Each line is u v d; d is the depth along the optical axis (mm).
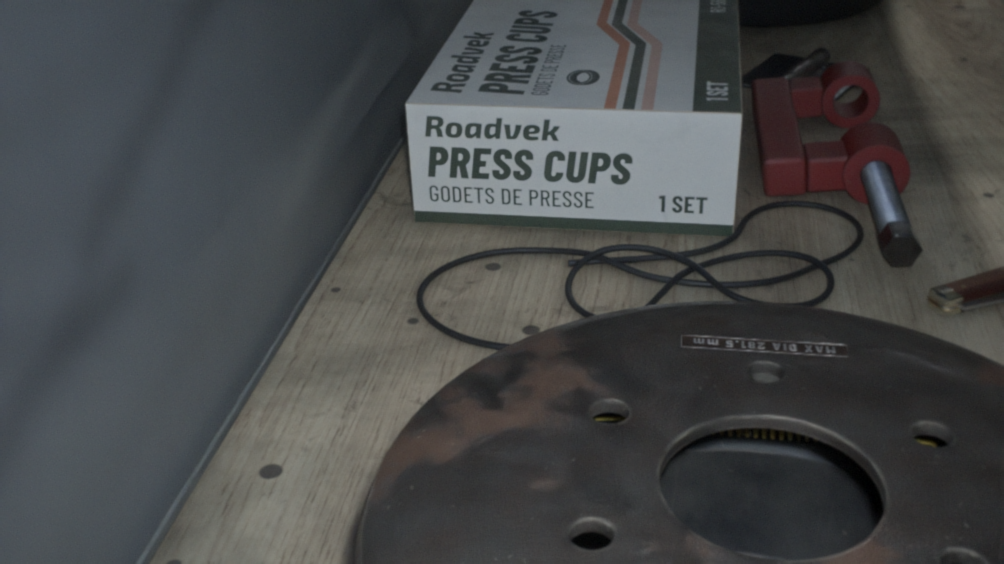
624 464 415
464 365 687
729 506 509
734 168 791
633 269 771
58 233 474
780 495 514
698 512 506
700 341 484
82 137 488
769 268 778
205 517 575
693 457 540
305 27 758
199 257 613
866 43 1183
